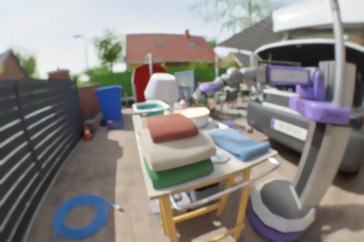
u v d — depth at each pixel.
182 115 0.598
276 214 0.754
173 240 0.639
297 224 0.638
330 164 0.587
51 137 1.625
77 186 1.427
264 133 1.837
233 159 0.596
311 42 1.008
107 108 3.601
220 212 1.068
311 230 0.687
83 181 1.531
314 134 0.730
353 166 0.738
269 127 1.755
